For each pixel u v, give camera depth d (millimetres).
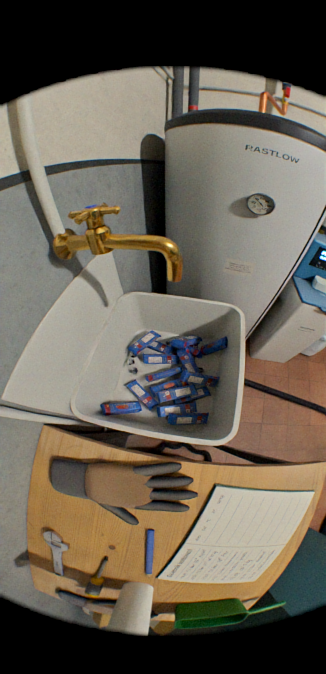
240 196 284
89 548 141
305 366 1257
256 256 446
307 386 1172
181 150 215
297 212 284
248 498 206
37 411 259
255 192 257
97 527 175
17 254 156
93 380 430
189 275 621
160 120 173
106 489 199
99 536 163
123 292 544
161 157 369
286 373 1229
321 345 1102
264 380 1203
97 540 156
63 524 167
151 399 529
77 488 201
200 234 442
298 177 185
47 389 279
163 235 794
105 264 377
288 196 245
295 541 135
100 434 478
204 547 152
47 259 212
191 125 124
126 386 559
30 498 187
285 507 186
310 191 214
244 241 407
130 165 259
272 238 377
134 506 190
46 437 259
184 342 531
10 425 193
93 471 216
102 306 427
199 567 119
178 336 644
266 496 204
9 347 190
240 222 355
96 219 159
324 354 1314
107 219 312
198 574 106
